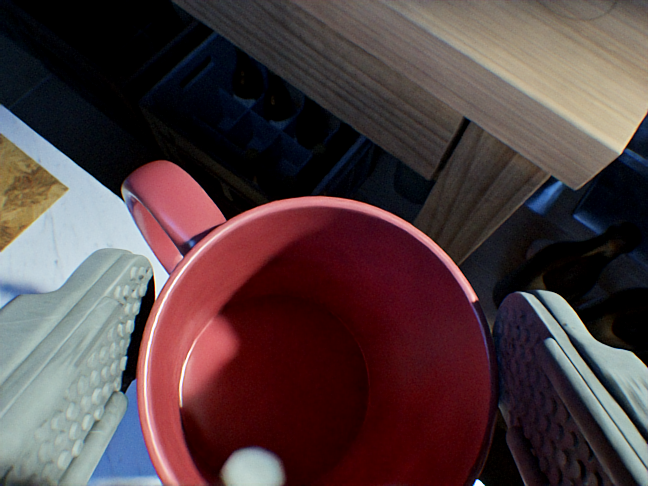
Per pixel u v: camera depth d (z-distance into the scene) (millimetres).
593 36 255
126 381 103
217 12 403
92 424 88
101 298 88
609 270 700
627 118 239
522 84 242
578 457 81
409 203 1215
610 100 242
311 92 405
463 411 123
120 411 96
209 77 1088
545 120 246
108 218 314
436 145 350
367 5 264
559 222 720
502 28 253
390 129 372
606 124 237
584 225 712
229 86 1180
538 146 262
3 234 306
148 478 266
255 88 1122
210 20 420
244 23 389
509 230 711
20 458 66
